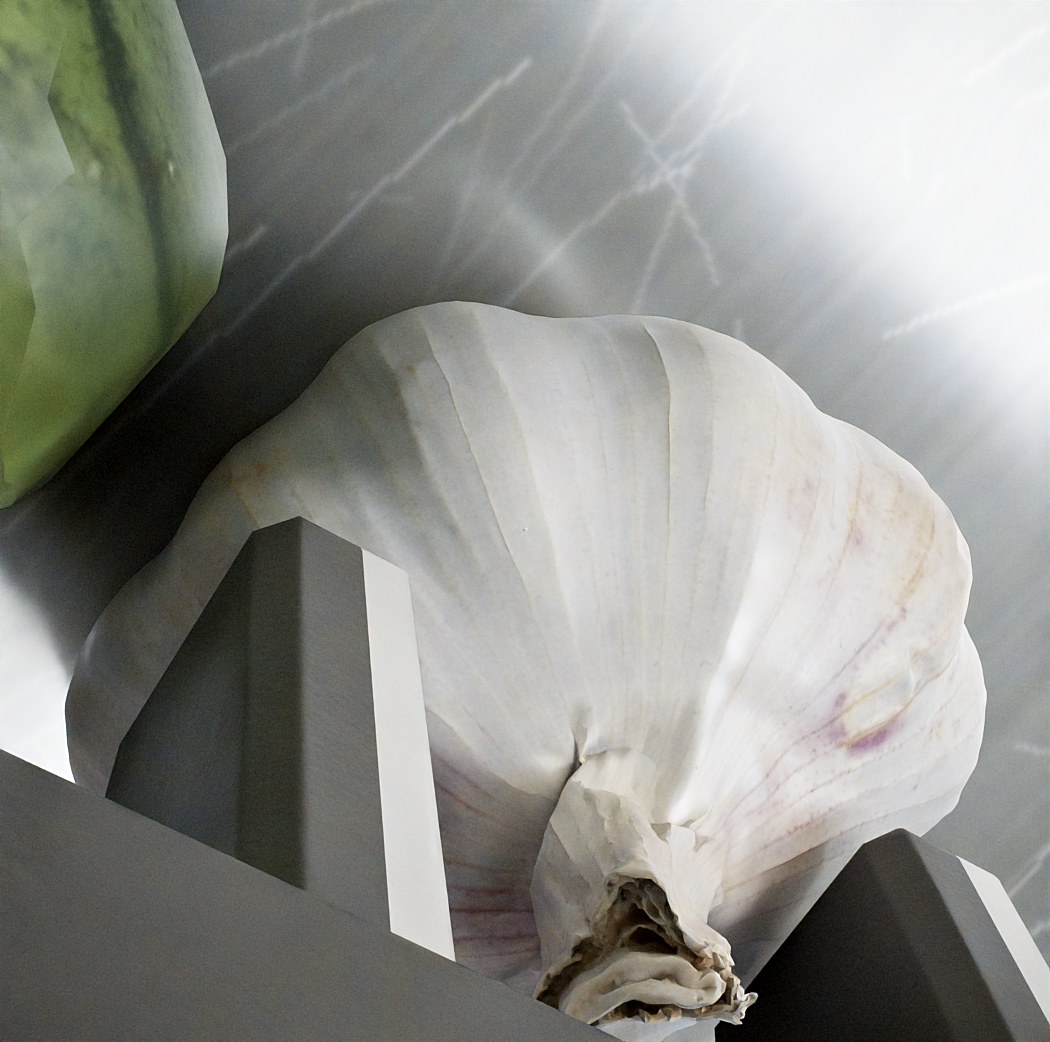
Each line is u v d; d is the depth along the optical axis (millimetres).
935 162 181
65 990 59
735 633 137
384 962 68
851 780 146
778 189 179
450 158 172
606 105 174
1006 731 194
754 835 140
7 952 59
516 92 172
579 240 176
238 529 142
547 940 123
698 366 145
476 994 69
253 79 167
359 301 173
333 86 169
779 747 141
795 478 142
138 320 130
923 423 186
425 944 93
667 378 144
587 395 142
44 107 122
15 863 62
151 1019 60
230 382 172
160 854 66
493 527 136
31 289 124
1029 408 188
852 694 143
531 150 173
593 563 137
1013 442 188
